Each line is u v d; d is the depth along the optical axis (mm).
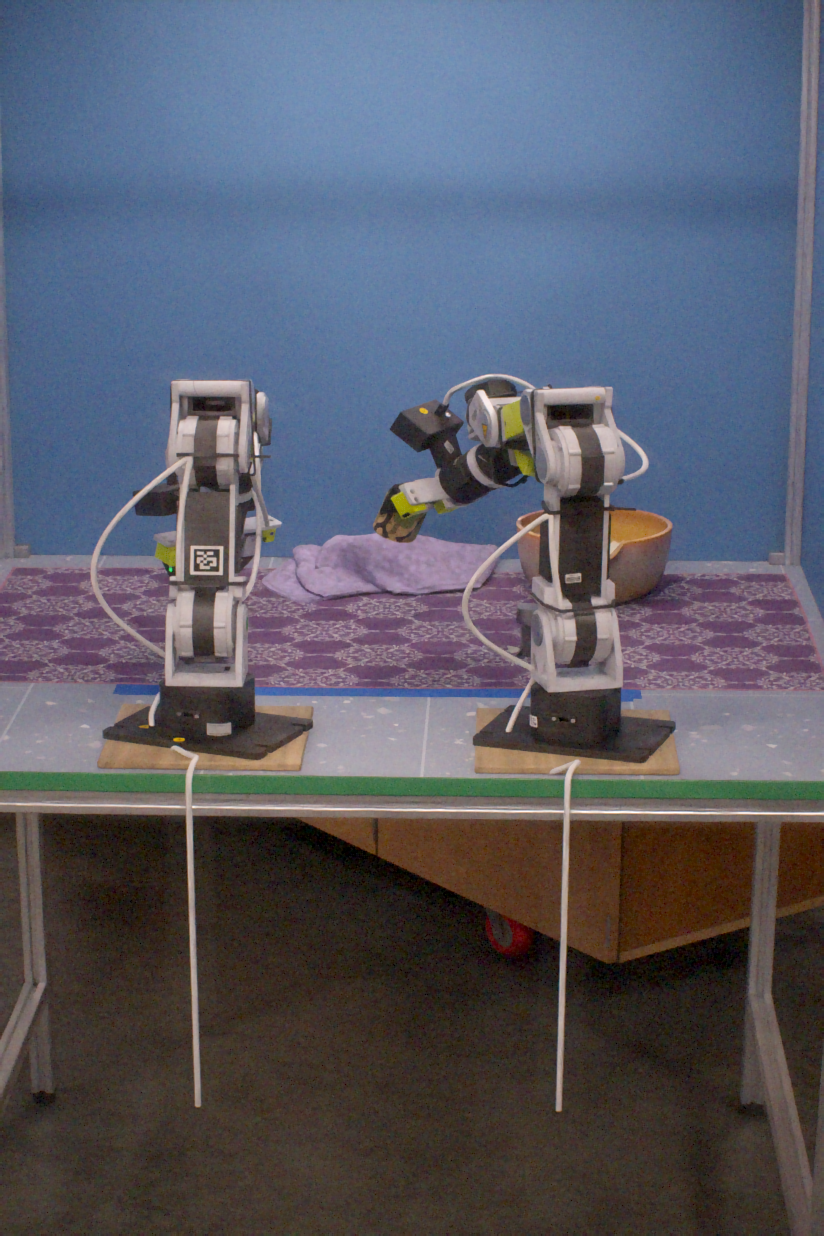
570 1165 3753
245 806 2856
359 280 3591
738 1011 4264
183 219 3574
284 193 3559
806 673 3179
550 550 2835
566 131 3520
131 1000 4309
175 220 3575
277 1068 4065
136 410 3656
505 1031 4195
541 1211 3621
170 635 2890
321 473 3673
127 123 3538
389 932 4589
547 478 2815
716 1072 4045
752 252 3559
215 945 4532
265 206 3565
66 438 3671
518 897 4300
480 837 4353
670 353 3605
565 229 3559
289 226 3572
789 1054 4105
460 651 3269
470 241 3569
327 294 3598
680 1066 4067
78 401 3655
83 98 3529
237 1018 4243
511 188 3545
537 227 3560
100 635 3336
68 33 3504
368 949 4516
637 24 3473
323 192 3556
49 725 2992
